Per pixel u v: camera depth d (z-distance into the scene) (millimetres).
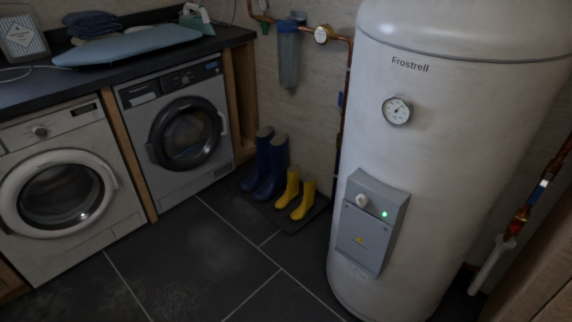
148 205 1797
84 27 1551
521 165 1127
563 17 608
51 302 1502
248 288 1536
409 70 700
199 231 1826
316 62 1586
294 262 1646
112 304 1486
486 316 1164
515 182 1167
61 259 1578
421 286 1099
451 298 1464
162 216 1925
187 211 1953
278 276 1584
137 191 1761
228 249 1722
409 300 1155
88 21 1556
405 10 685
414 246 974
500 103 667
